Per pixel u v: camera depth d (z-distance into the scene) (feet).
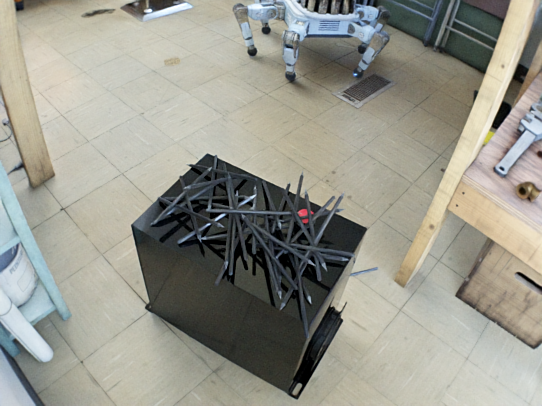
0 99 5.382
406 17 7.655
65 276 3.637
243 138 5.156
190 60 6.321
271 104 5.686
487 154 3.094
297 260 2.541
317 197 4.610
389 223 4.453
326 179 4.809
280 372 2.942
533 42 6.599
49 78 5.793
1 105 5.286
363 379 3.278
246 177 2.923
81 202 4.249
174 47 6.580
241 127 5.296
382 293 3.862
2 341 2.836
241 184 3.036
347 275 3.027
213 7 7.801
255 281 2.514
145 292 3.640
